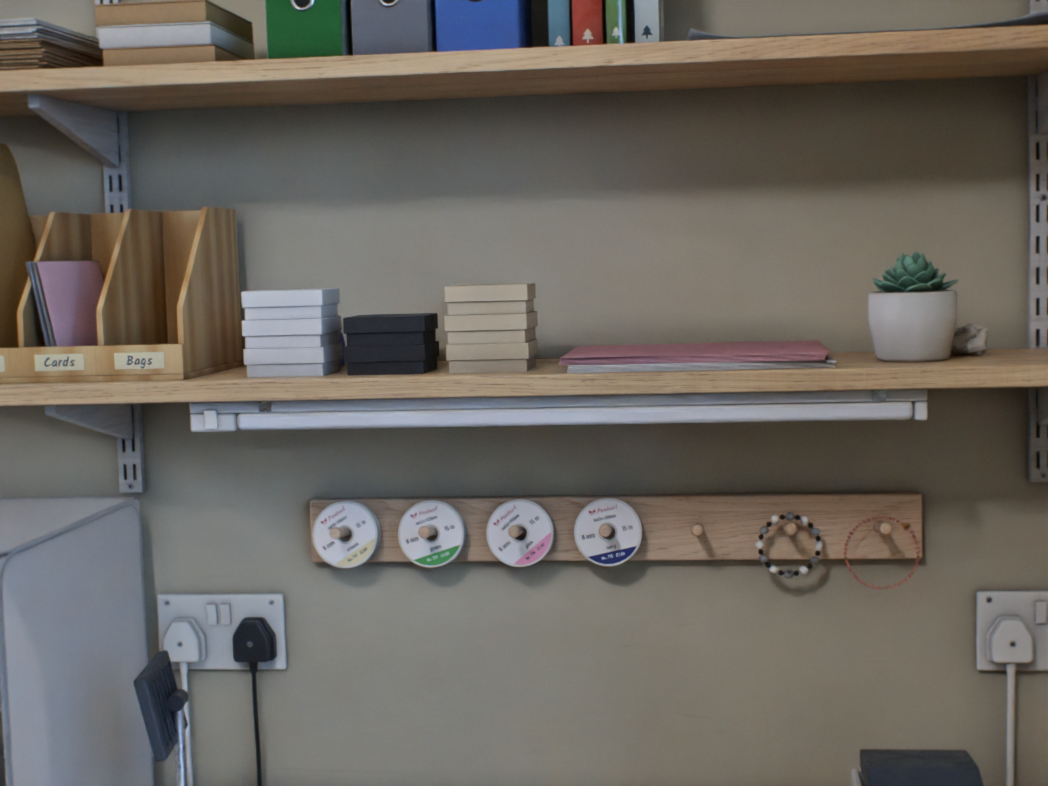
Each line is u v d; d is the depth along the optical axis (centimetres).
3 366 159.6
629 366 151.5
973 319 170.6
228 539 182.2
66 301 165.1
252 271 179.2
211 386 155.0
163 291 176.3
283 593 182.1
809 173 171.2
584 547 172.8
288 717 183.3
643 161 173.1
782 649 176.1
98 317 158.6
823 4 169.5
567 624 178.6
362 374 157.5
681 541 174.5
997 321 170.3
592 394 150.9
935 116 169.2
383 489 179.6
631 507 174.0
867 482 173.4
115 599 171.7
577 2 153.0
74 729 160.4
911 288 152.3
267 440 180.7
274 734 183.7
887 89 169.5
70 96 160.5
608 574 177.6
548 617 178.8
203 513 182.3
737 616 176.3
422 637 180.6
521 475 177.7
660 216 173.4
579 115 173.5
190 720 184.7
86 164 180.3
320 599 181.6
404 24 151.0
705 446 175.1
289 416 156.5
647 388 150.2
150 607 184.0
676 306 174.1
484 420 154.2
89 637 164.7
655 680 178.0
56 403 157.0
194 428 157.6
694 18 171.2
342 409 155.7
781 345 162.4
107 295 160.1
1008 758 172.4
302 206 177.9
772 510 173.1
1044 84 162.9
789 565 175.2
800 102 170.7
